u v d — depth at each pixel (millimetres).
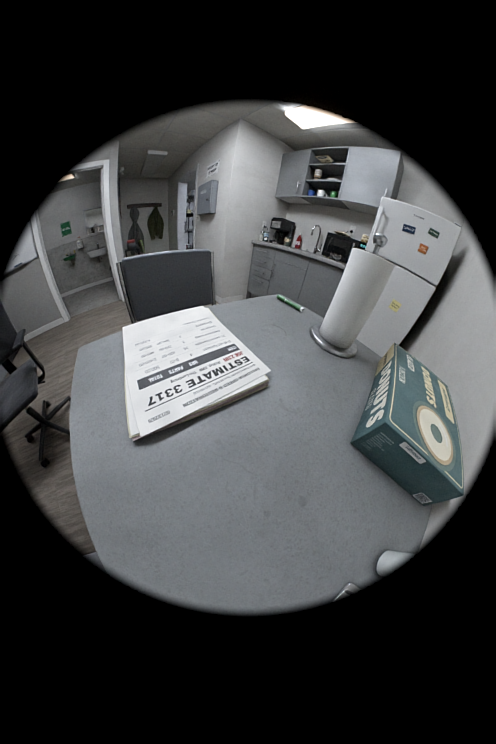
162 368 228
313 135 602
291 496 135
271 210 1554
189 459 154
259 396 234
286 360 304
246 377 240
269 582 60
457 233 271
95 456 122
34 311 959
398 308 820
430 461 92
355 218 1121
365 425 181
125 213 2018
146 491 115
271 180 1230
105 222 1123
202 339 294
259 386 242
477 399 123
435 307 662
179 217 2273
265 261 1763
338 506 123
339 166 751
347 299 281
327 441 189
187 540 88
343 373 299
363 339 1136
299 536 100
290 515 118
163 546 77
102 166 572
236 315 413
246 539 97
